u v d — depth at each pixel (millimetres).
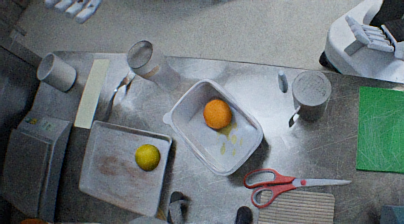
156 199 471
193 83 549
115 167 488
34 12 1836
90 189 470
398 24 458
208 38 1626
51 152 446
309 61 1568
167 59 569
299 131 517
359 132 503
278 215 464
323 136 514
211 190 481
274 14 1679
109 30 1679
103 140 506
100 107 533
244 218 440
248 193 480
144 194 473
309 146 508
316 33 1631
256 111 530
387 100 523
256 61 1569
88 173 481
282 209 468
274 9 1692
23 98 514
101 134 511
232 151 504
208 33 1638
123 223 453
